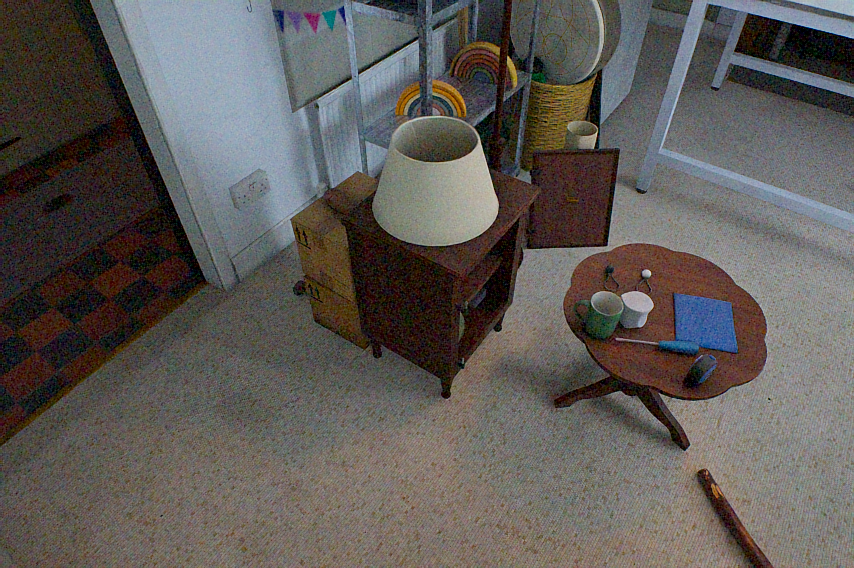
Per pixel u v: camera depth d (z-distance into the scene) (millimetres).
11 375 1834
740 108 3026
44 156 2770
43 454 1632
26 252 2259
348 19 1648
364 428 1692
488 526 1483
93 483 1570
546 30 2223
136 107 1585
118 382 1813
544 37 2250
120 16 1348
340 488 1561
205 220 1851
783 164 2648
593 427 1685
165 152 1653
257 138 1917
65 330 1971
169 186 1790
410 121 1373
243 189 1912
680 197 2469
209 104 1694
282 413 1730
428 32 1524
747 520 1478
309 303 2050
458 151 1486
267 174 2030
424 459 1620
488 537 1463
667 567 1400
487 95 2113
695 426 1680
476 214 1344
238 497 1543
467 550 1440
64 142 2835
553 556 1426
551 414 1718
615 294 1371
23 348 1914
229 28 1639
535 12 2070
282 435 1677
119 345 1919
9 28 2411
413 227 1333
